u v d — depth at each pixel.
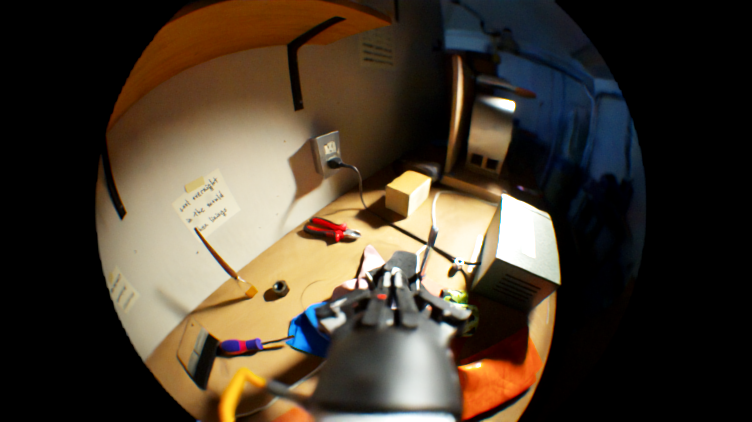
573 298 0.621
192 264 0.225
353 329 0.100
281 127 0.329
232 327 0.213
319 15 0.137
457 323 0.102
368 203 0.521
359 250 0.384
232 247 0.315
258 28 0.115
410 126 0.805
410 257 0.329
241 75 0.200
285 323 0.244
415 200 0.453
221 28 0.063
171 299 0.160
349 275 0.333
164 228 0.158
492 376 0.116
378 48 0.431
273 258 0.366
